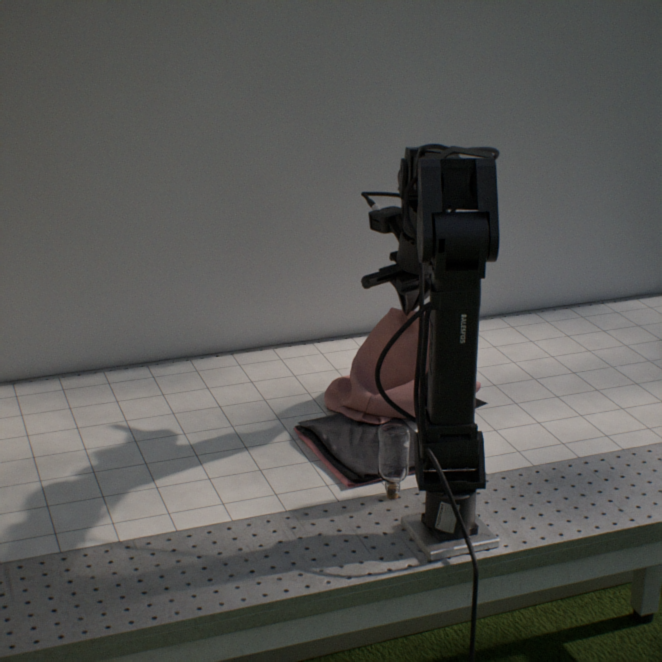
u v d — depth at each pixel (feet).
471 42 6.436
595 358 6.531
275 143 6.266
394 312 5.835
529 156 6.817
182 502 5.094
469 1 6.345
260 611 4.435
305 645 7.873
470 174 4.437
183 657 4.436
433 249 4.426
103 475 5.310
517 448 5.555
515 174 6.829
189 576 4.584
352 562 4.676
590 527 4.919
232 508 5.048
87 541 4.807
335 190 6.482
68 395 6.081
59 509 5.038
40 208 5.968
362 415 5.698
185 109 6.035
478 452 4.679
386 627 8.069
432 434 4.638
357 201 6.551
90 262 6.160
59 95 5.798
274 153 6.284
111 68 5.835
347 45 6.204
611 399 6.048
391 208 5.679
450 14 6.335
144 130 6.003
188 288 6.399
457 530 4.736
